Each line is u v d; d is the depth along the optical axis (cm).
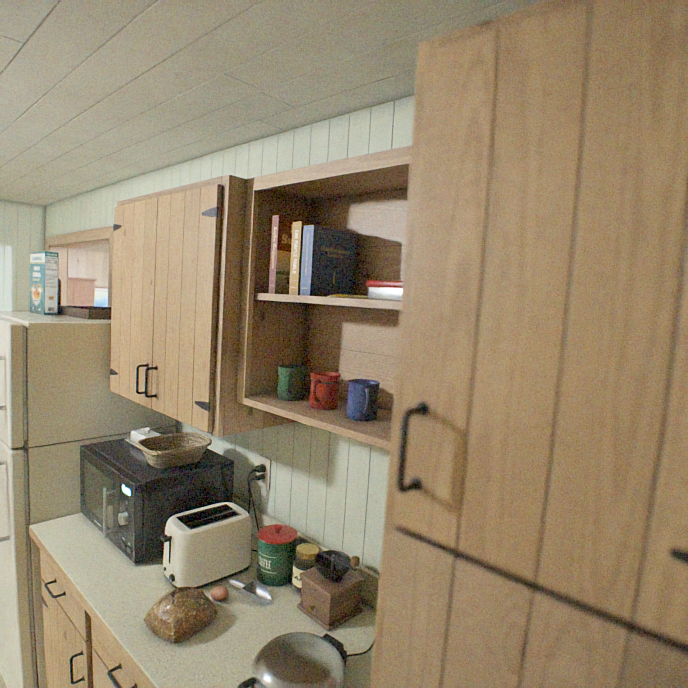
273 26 99.5
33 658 180.8
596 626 45.4
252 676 103.7
